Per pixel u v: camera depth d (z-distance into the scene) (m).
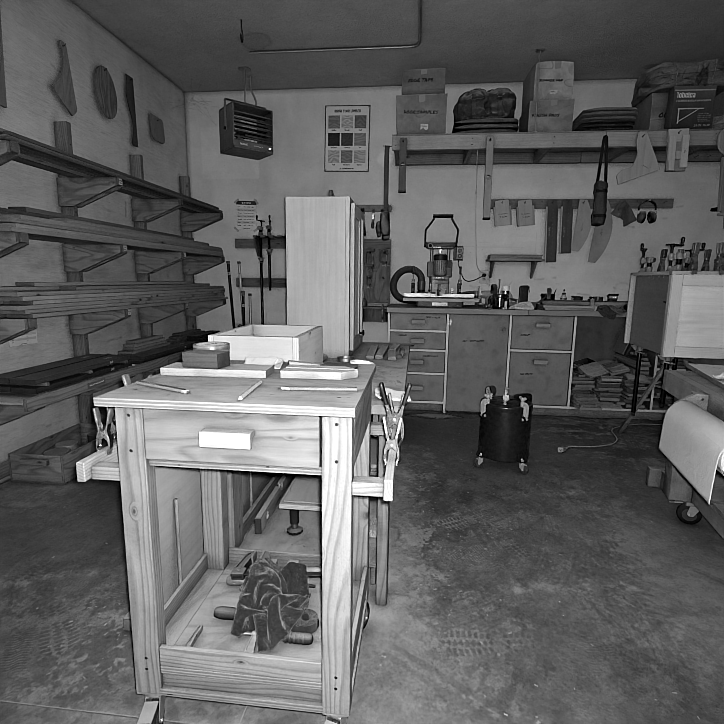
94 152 3.283
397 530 2.135
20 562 1.860
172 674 1.134
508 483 2.646
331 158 4.447
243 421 0.994
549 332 3.833
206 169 4.595
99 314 3.055
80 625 1.529
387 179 3.837
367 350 2.621
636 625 1.560
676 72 3.529
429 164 4.331
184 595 1.351
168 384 1.101
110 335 3.518
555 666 1.390
